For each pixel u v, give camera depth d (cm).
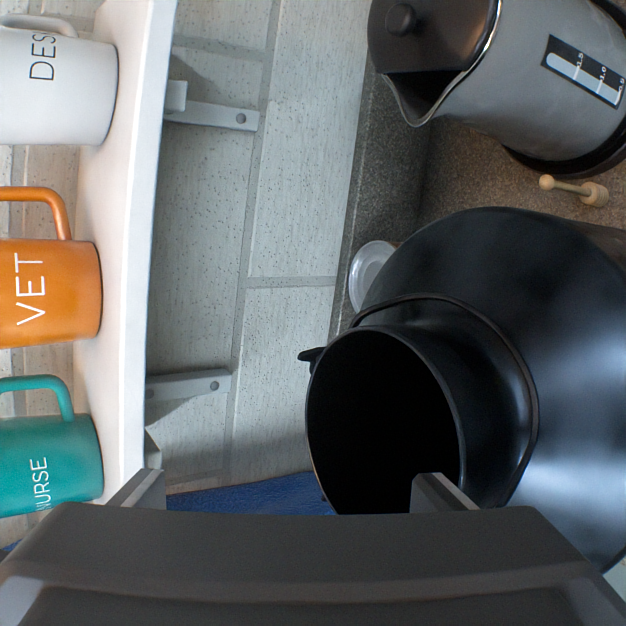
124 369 32.0
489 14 27.9
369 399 34.6
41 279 31.8
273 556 7.6
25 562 6.8
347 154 57.0
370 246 52.9
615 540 18.4
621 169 41.3
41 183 40.4
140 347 32.2
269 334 57.9
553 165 45.6
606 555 18.7
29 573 6.7
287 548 7.9
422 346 19.5
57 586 6.6
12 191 33.8
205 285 51.9
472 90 32.1
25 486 34.2
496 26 28.3
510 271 21.6
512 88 32.2
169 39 27.7
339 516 9.1
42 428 36.8
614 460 18.0
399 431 35.3
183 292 50.7
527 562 7.2
